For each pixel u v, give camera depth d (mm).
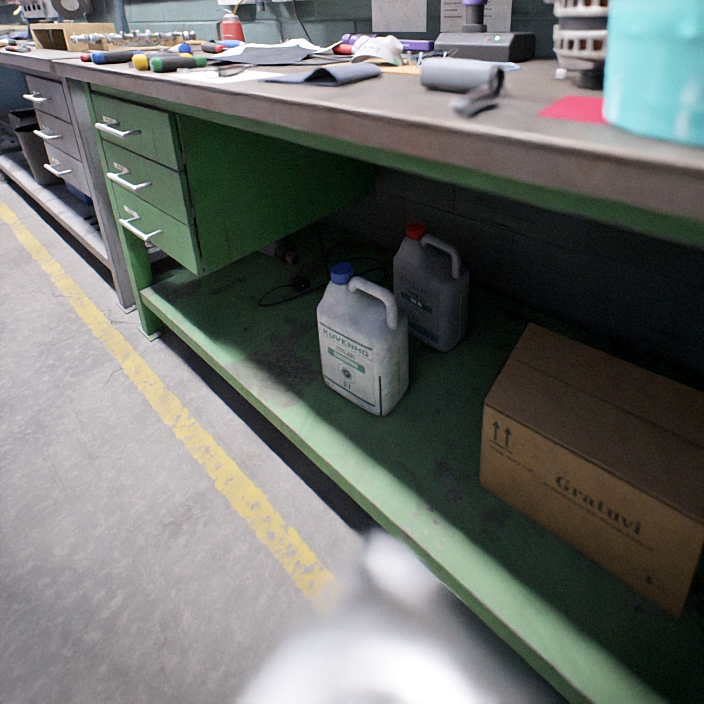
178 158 850
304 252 1480
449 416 859
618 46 331
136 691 622
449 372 967
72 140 1323
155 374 1185
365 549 93
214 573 755
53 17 1801
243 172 974
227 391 1129
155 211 998
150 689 624
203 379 1168
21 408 1085
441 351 1025
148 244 1545
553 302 1156
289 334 1090
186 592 730
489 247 1245
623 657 532
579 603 581
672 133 295
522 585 601
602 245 1032
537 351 772
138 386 1147
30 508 859
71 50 1389
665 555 551
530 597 588
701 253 902
